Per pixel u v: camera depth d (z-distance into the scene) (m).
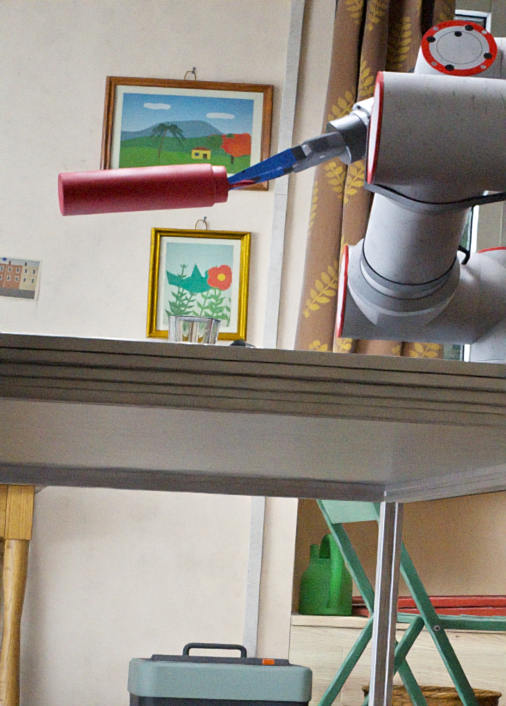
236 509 4.134
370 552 4.764
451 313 2.159
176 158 4.093
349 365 1.512
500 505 4.843
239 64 4.129
